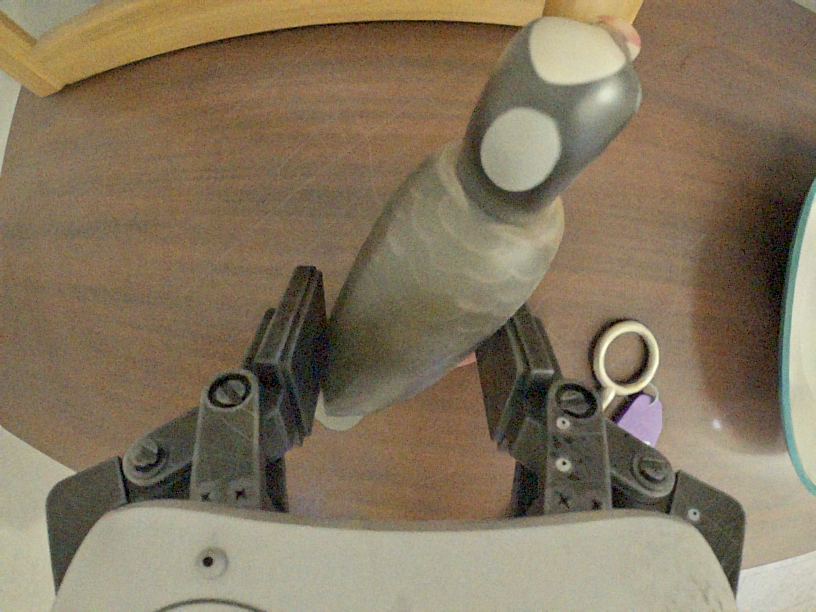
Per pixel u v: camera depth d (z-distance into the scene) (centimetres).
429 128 13.3
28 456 24.3
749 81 11.3
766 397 12.0
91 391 16.0
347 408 9.5
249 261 14.3
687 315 12.4
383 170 13.5
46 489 25.9
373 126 13.5
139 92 14.8
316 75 13.7
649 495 5.7
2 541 19.0
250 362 8.1
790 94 11.0
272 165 14.0
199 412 6.3
